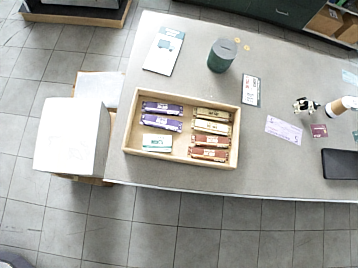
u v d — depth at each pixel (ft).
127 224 4.535
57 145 2.855
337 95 2.629
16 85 4.965
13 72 5.046
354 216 5.404
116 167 1.953
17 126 4.697
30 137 4.686
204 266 4.514
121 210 4.599
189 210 4.823
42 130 2.865
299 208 5.221
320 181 2.231
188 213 4.802
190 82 2.308
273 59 2.593
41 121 2.894
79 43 5.570
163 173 2.004
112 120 3.931
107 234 4.406
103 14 5.500
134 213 4.625
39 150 2.784
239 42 2.576
